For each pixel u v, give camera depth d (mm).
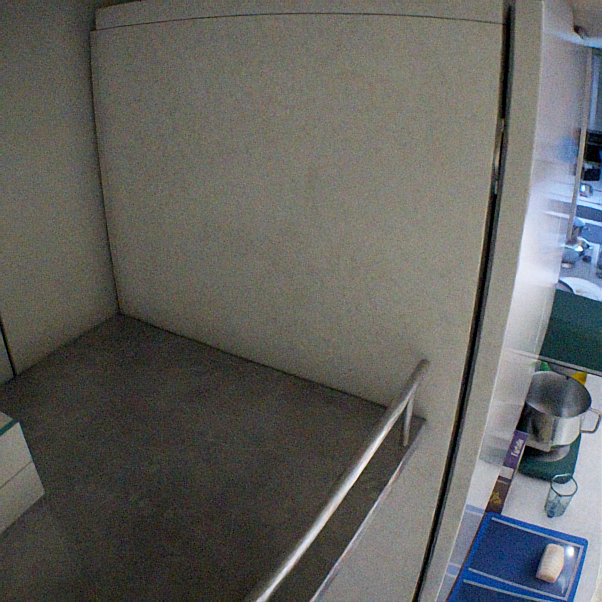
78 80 398
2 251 377
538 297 560
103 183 444
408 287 338
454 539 404
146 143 401
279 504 302
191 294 440
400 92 291
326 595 523
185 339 459
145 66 373
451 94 277
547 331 1299
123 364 424
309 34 303
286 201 359
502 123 284
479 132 278
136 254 456
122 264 471
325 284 369
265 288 397
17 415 362
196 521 289
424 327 343
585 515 1304
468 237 305
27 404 374
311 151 335
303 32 304
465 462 370
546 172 358
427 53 274
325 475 322
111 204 448
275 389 399
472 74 267
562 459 1458
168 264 440
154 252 443
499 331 319
